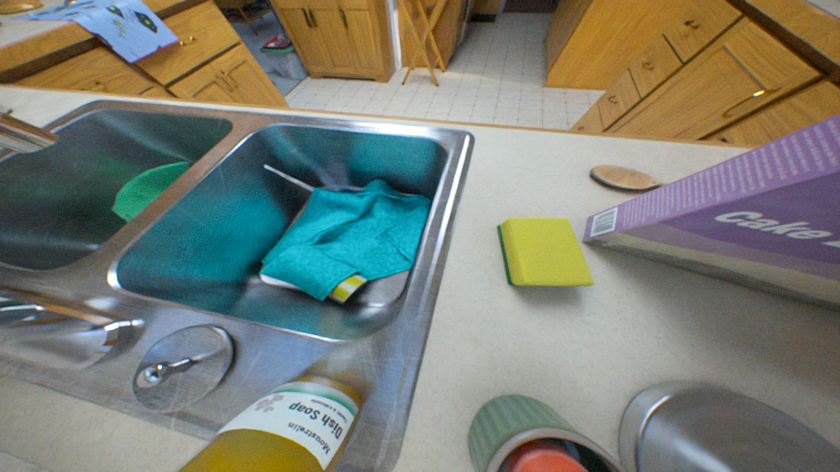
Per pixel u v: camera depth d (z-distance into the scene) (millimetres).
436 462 131
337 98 1964
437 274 187
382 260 383
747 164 107
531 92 1888
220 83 1024
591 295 177
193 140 412
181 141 425
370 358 158
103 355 159
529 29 2595
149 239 231
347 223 400
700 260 161
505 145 275
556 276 156
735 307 168
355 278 315
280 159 367
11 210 315
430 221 217
